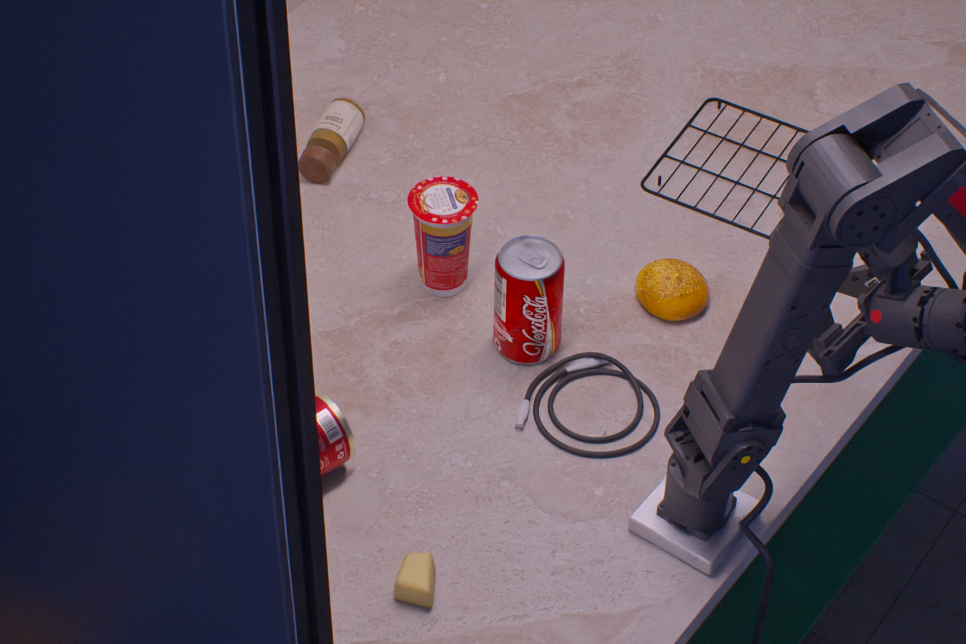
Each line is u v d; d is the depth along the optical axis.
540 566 1.698
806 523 2.406
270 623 1.011
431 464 1.779
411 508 1.742
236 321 0.850
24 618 1.237
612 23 2.262
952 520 2.708
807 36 2.251
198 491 0.973
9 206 0.919
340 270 1.959
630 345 1.891
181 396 0.924
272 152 0.801
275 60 0.764
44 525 1.125
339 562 1.698
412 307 1.924
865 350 1.892
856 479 2.458
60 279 0.931
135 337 0.918
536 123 2.130
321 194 2.041
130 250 0.872
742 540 1.723
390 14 2.267
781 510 1.750
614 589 1.682
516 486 1.762
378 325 1.905
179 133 0.790
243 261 0.817
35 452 1.071
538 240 1.829
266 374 0.868
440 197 1.876
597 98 2.163
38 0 0.797
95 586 1.131
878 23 2.271
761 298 1.557
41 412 1.035
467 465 1.779
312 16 2.262
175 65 0.763
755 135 2.122
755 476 1.776
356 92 2.163
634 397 1.843
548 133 2.118
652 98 2.164
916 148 1.454
